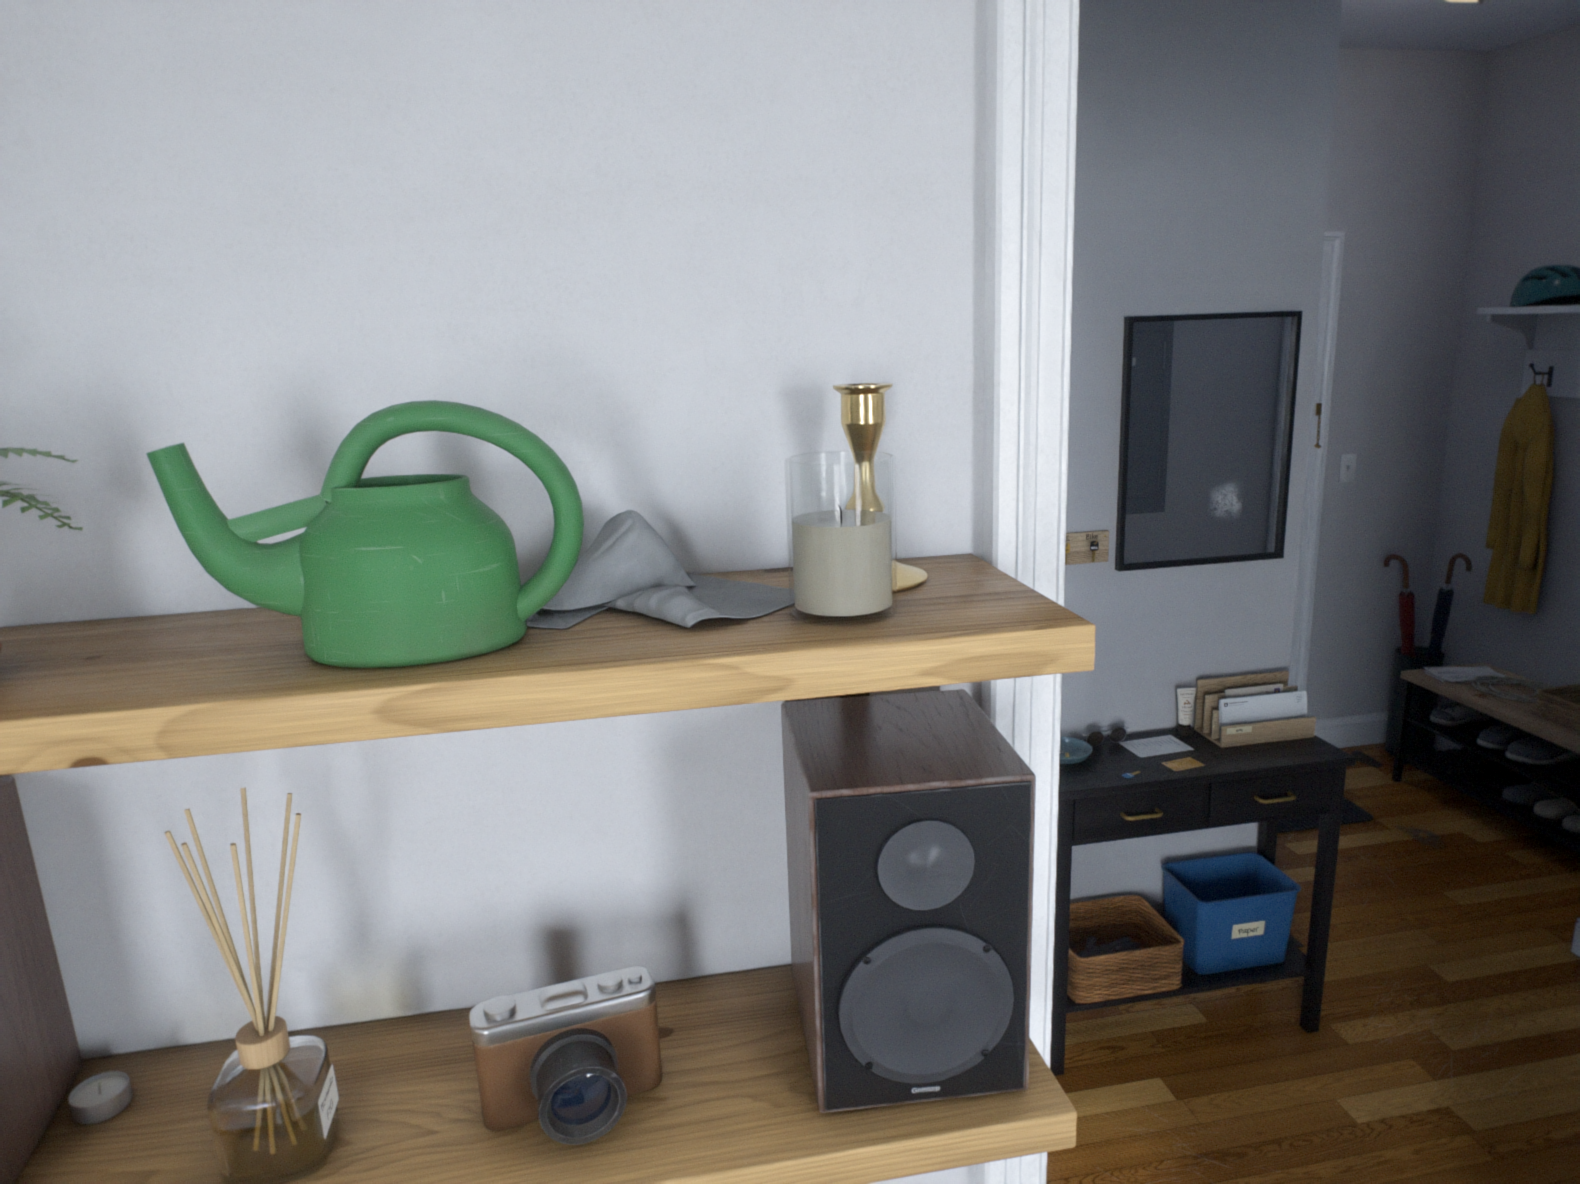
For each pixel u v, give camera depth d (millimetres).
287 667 610
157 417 716
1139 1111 2493
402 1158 701
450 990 854
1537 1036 2685
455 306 734
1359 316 4071
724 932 886
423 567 589
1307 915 3274
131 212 685
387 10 684
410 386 741
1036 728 876
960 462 826
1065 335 804
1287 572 2739
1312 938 2686
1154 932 2770
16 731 539
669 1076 771
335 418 737
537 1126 726
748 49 728
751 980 882
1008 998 708
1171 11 2349
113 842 778
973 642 623
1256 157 2463
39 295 686
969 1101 734
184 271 698
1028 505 829
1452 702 4021
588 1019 726
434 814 817
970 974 702
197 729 555
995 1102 732
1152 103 2390
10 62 653
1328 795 2567
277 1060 686
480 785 818
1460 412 4186
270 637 675
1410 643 4280
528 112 713
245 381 721
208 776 779
